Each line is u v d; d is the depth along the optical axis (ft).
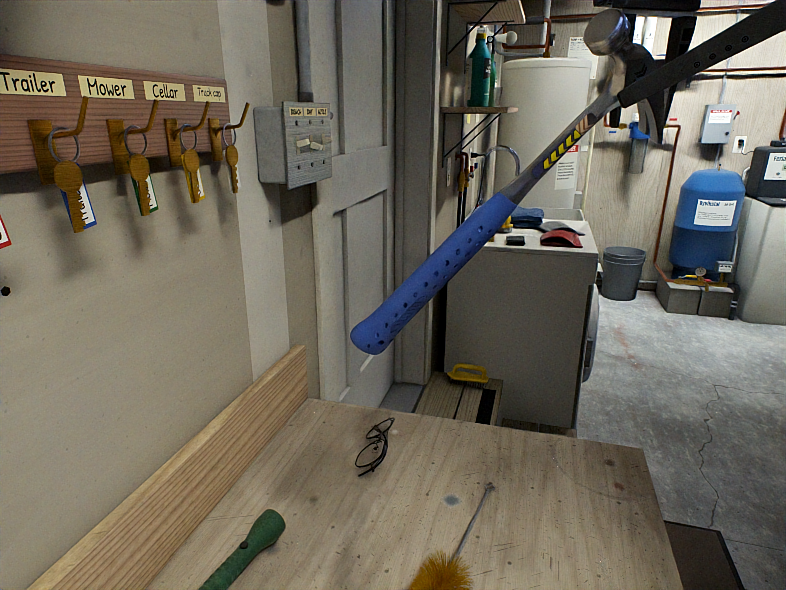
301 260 2.996
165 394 1.970
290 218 2.818
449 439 2.701
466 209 9.457
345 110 4.498
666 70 1.218
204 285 2.138
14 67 1.269
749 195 12.667
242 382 2.494
